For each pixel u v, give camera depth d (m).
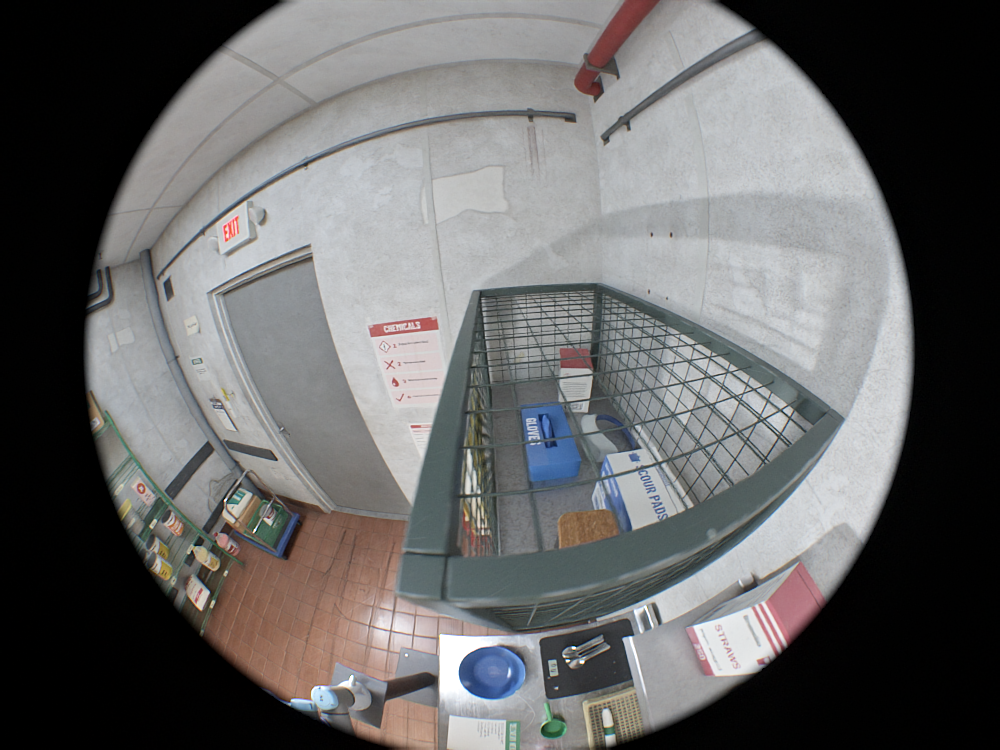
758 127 0.118
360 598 0.942
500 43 0.371
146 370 0.550
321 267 0.780
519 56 0.443
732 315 0.308
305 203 0.659
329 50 0.221
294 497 1.514
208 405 1.058
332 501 1.644
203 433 1.109
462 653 0.363
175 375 0.807
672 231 0.430
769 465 0.099
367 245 0.766
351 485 1.521
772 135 0.103
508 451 0.636
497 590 0.081
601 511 0.304
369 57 0.325
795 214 0.132
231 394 0.989
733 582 0.182
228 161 0.449
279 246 0.714
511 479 0.547
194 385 0.971
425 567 0.092
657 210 0.460
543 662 0.312
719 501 0.096
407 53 0.360
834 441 0.095
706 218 0.315
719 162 0.231
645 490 0.313
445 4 0.175
